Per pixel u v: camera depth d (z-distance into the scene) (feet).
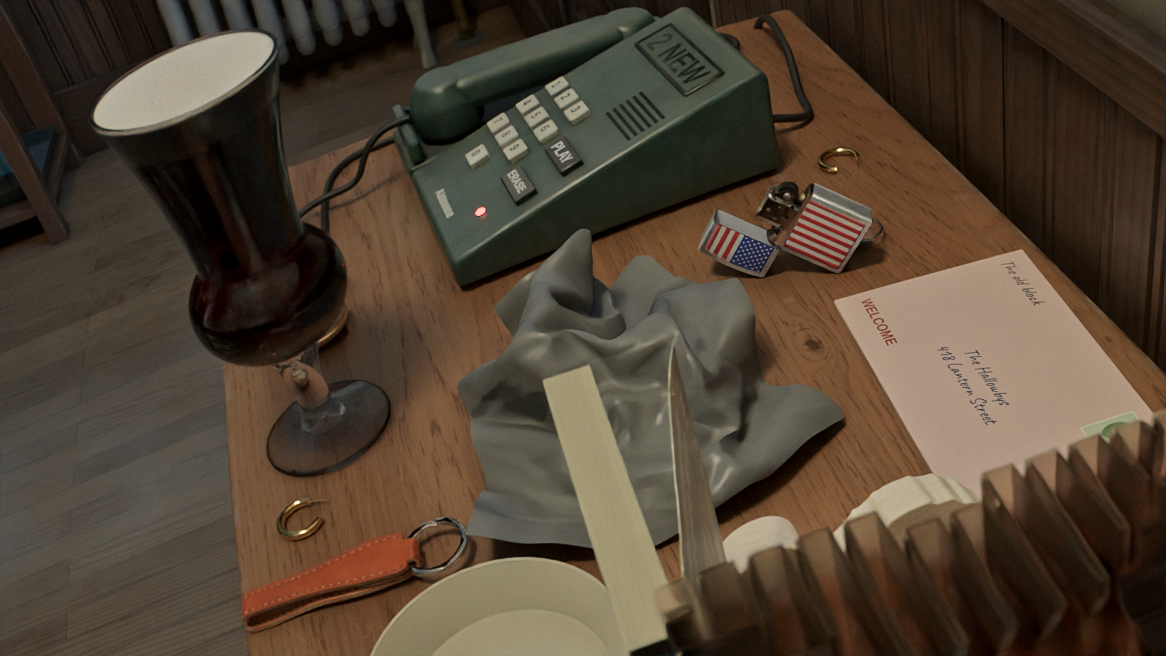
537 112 2.290
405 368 1.989
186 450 5.434
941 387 1.940
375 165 2.473
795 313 2.084
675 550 1.714
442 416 1.904
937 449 1.844
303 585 1.601
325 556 1.690
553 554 1.704
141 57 7.518
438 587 1.568
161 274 6.521
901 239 2.235
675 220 2.284
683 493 1.086
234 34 1.503
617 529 1.005
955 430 1.873
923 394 1.928
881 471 1.826
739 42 2.792
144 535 5.030
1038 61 2.047
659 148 2.196
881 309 2.075
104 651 4.550
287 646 1.572
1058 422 1.887
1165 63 1.702
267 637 1.581
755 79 2.226
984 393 1.931
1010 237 2.241
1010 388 1.939
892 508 1.518
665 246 2.225
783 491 1.795
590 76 2.354
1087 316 2.083
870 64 2.716
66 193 7.303
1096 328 2.061
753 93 2.241
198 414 5.620
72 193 7.297
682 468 1.116
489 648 1.578
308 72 8.350
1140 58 1.735
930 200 2.326
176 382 5.801
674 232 2.256
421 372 1.981
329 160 2.501
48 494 5.205
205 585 4.834
